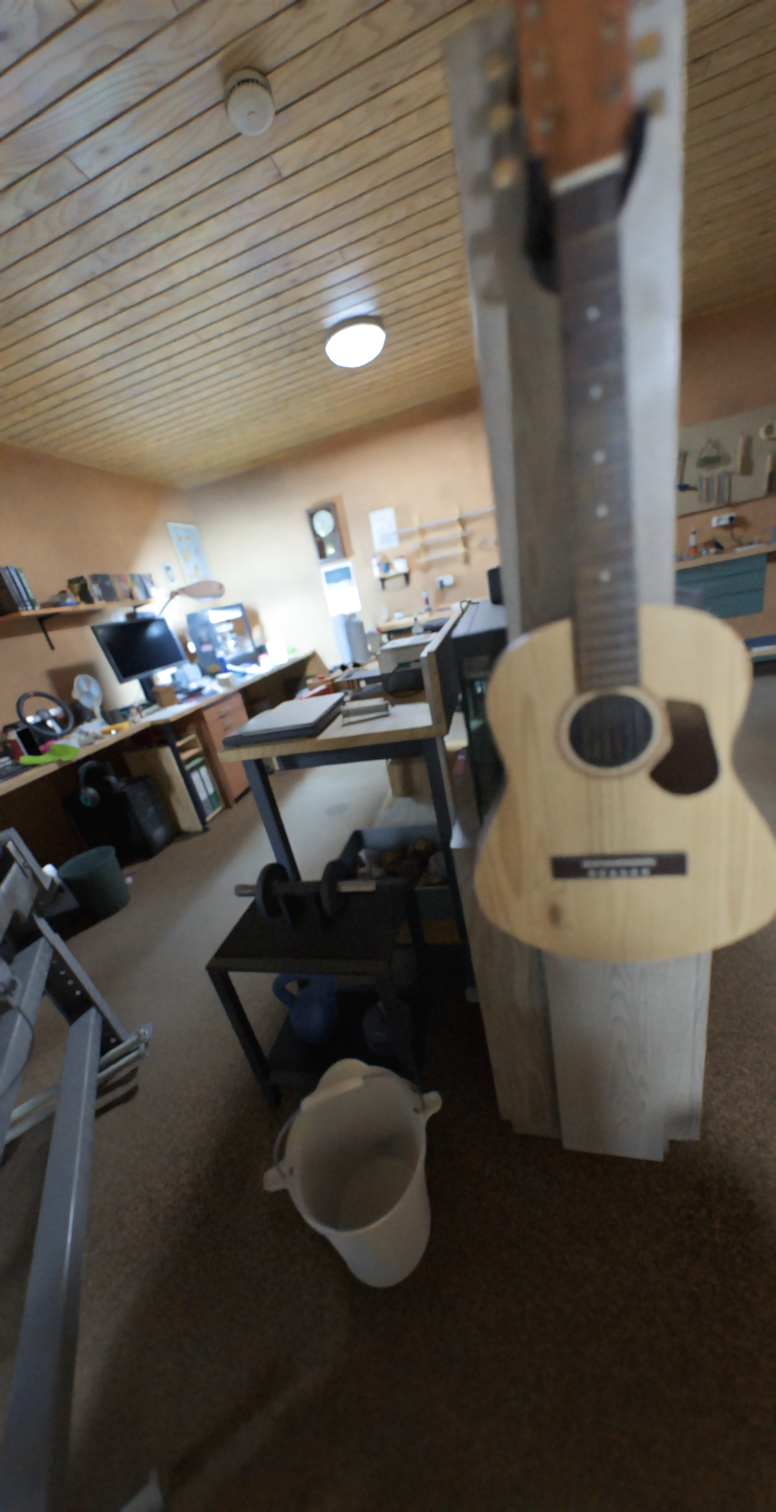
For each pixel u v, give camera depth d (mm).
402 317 2267
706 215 2008
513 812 511
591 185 329
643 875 491
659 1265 751
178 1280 857
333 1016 1141
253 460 3862
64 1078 1058
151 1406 723
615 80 311
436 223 1716
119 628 2812
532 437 462
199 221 1484
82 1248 779
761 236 2256
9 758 2177
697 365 3041
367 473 3728
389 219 1645
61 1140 922
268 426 3224
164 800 2724
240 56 1073
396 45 1121
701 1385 639
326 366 2578
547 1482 596
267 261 1721
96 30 973
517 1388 668
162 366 2232
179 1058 1305
